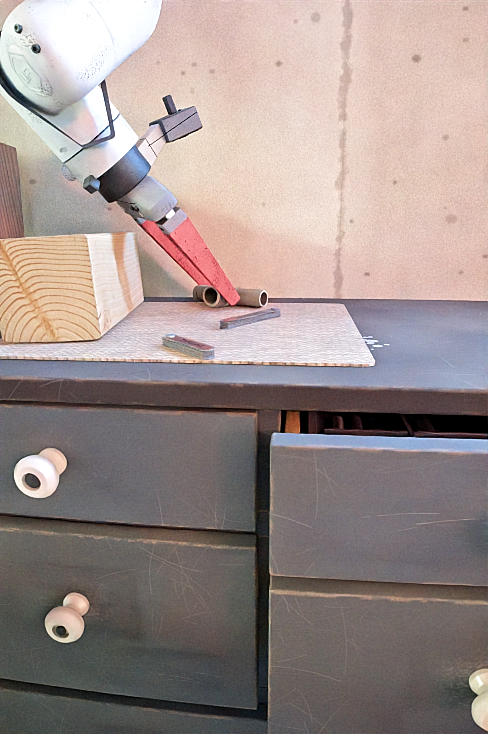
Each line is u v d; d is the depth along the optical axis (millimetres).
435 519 274
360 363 333
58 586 381
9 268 381
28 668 417
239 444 323
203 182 633
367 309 562
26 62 322
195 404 311
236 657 384
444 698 319
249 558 351
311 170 614
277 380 307
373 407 298
